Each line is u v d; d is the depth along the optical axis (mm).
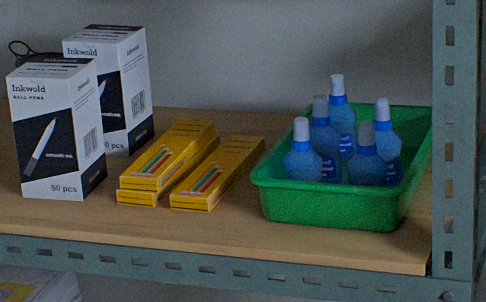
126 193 1313
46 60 1351
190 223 1263
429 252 1165
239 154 1395
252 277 1207
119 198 1319
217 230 1242
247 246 1202
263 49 1568
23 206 1333
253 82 1591
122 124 1441
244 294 1727
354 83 1543
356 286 1659
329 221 1226
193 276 1230
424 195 1295
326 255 1172
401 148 1419
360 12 1504
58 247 1275
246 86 1597
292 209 1234
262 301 1721
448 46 1048
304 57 1553
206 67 1606
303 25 1536
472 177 1088
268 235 1223
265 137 1493
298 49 1551
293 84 1573
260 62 1577
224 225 1253
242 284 1214
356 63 1532
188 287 1755
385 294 1162
